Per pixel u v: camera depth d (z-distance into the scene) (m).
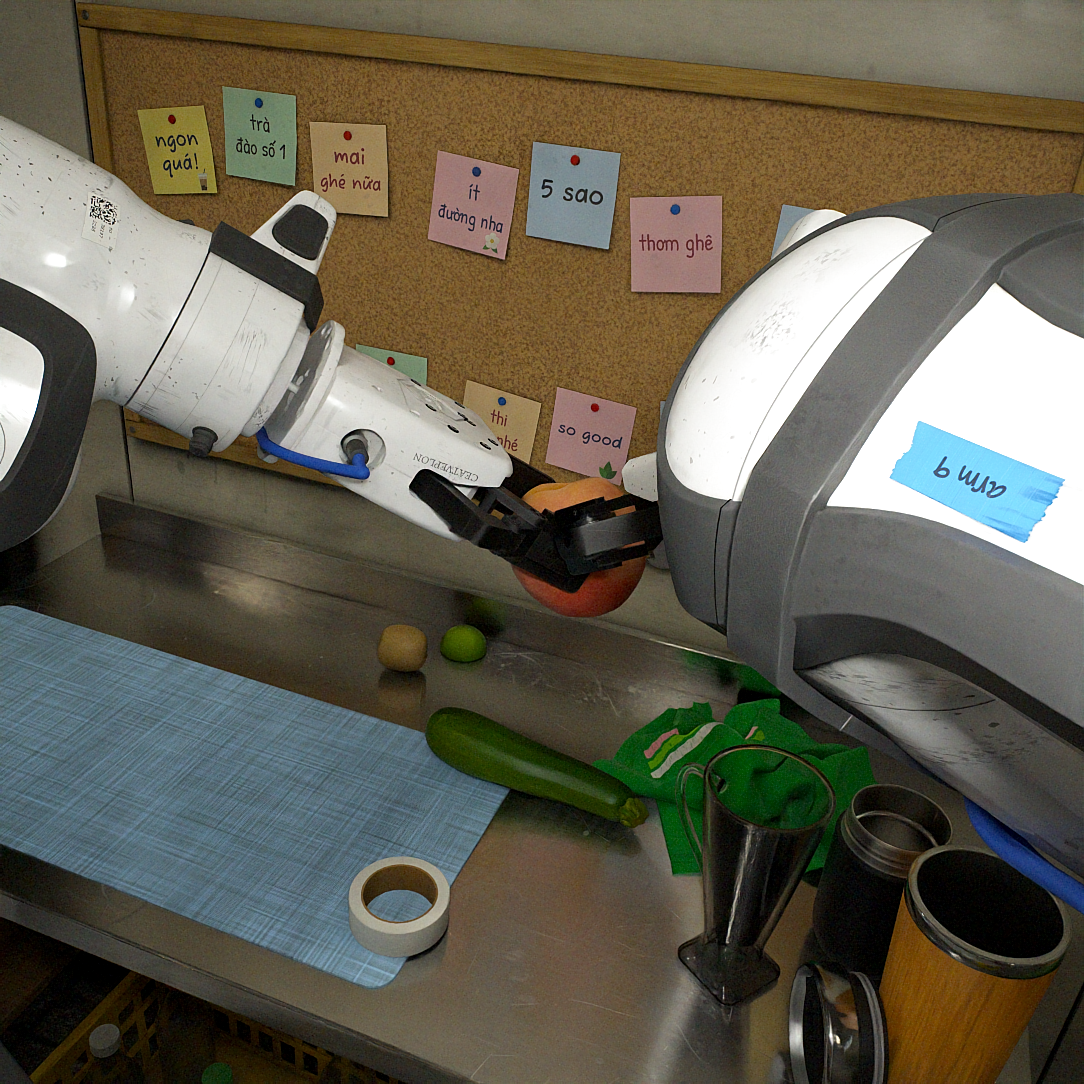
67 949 1.529
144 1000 1.426
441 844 0.816
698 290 0.855
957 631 0.137
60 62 0.994
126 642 1.026
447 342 0.960
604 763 0.895
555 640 1.055
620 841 0.836
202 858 0.784
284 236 0.474
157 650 1.018
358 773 0.881
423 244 0.928
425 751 0.914
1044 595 0.125
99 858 0.776
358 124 0.901
